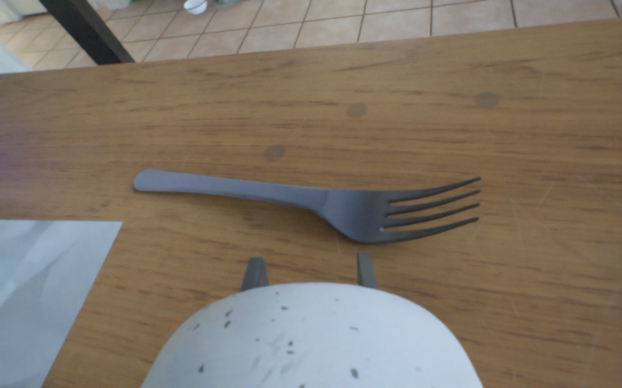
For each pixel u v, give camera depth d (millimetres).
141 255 170
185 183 178
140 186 193
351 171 167
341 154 174
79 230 190
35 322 162
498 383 106
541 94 165
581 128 149
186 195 185
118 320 152
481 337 114
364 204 150
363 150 172
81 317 158
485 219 137
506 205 138
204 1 1982
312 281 140
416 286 129
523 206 136
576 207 130
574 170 139
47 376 145
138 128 233
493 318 116
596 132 146
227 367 53
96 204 199
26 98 300
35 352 153
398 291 129
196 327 66
